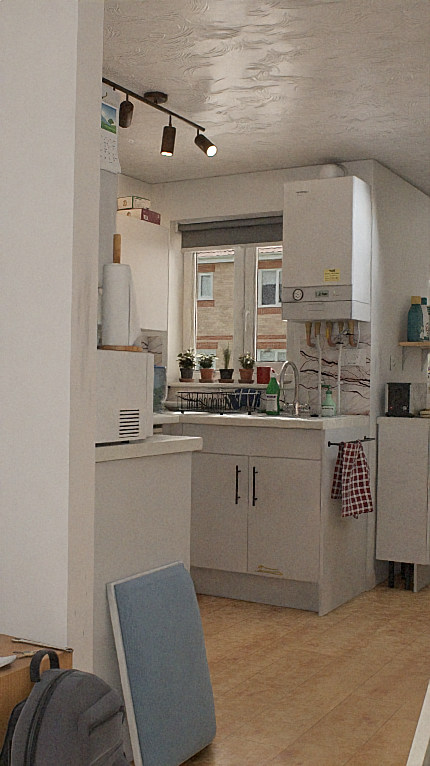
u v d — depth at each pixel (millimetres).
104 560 2323
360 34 2886
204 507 4334
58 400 2089
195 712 2405
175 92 3512
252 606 4178
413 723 2744
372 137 4113
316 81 3356
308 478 4055
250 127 3992
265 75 3301
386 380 4746
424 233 5338
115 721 1829
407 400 4550
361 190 4396
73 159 2072
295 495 4087
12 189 2169
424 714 1815
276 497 4137
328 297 4367
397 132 4028
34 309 2129
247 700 2934
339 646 3556
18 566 2150
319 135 4098
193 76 3324
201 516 4342
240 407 4498
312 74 3282
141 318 4579
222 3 2665
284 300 4488
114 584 2327
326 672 3231
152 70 3268
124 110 3391
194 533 4362
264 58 3126
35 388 2126
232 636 3679
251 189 4879
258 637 3669
